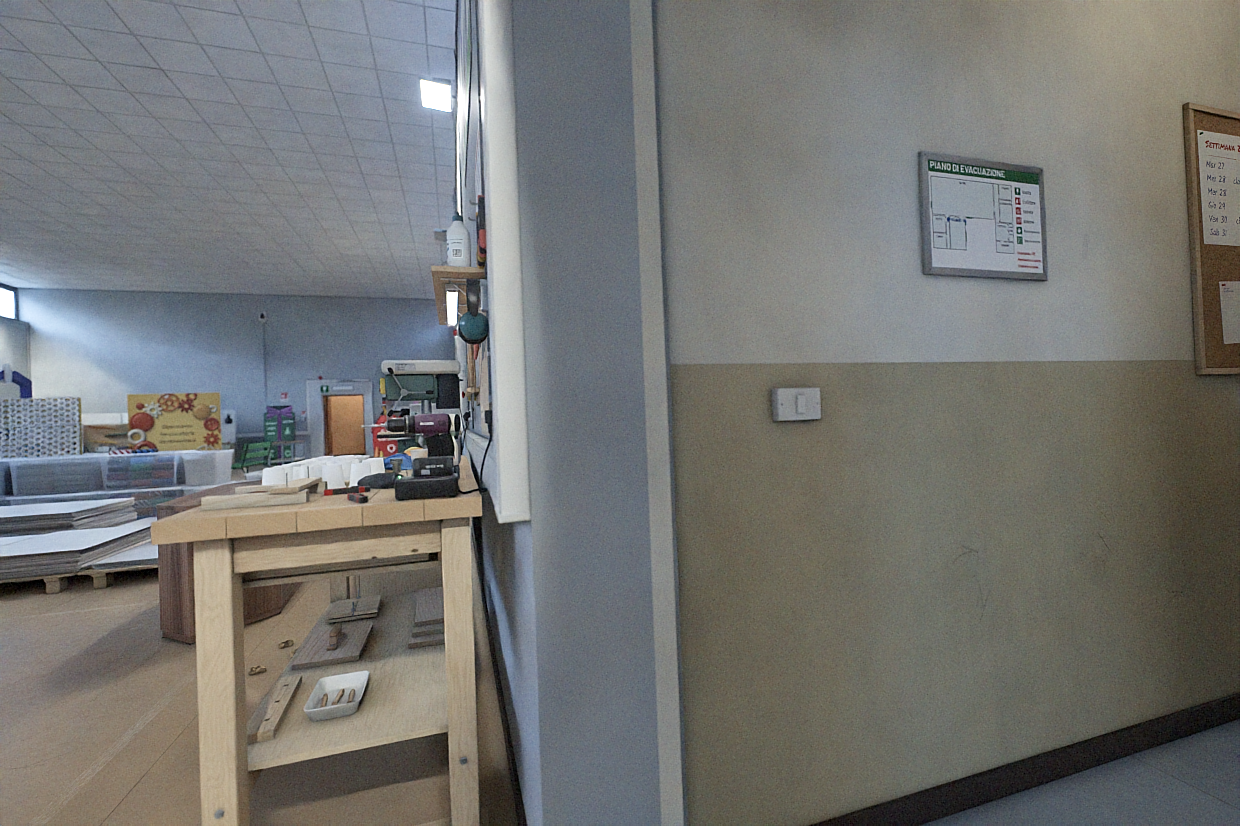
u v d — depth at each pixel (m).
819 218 1.356
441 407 3.250
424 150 8.536
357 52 6.239
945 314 1.472
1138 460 1.693
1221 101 1.860
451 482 1.357
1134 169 1.718
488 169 1.083
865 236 1.398
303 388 17.463
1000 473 1.519
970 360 1.496
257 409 17.066
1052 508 1.576
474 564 4.131
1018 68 1.574
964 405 1.484
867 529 1.379
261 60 6.314
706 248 1.260
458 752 1.352
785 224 1.326
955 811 1.431
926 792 1.405
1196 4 1.830
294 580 1.316
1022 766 1.506
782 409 1.278
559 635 1.089
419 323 18.559
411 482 1.329
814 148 1.356
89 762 1.805
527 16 1.096
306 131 7.858
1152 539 1.705
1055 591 1.573
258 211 10.665
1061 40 1.630
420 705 1.516
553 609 1.086
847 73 1.391
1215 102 1.850
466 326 1.480
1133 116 1.722
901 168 1.437
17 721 2.086
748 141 1.300
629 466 1.140
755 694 1.273
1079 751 1.574
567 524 1.098
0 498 6.057
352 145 8.313
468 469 2.138
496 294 1.070
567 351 1.106
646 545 1.148
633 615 1.136
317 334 17.616
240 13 5.591
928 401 1.447
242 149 8.292
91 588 3.876
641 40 1.169
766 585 1.288
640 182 1.161
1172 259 1.764
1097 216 1.662
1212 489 1.800
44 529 4.800
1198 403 1.787
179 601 2.799
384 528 1.326
